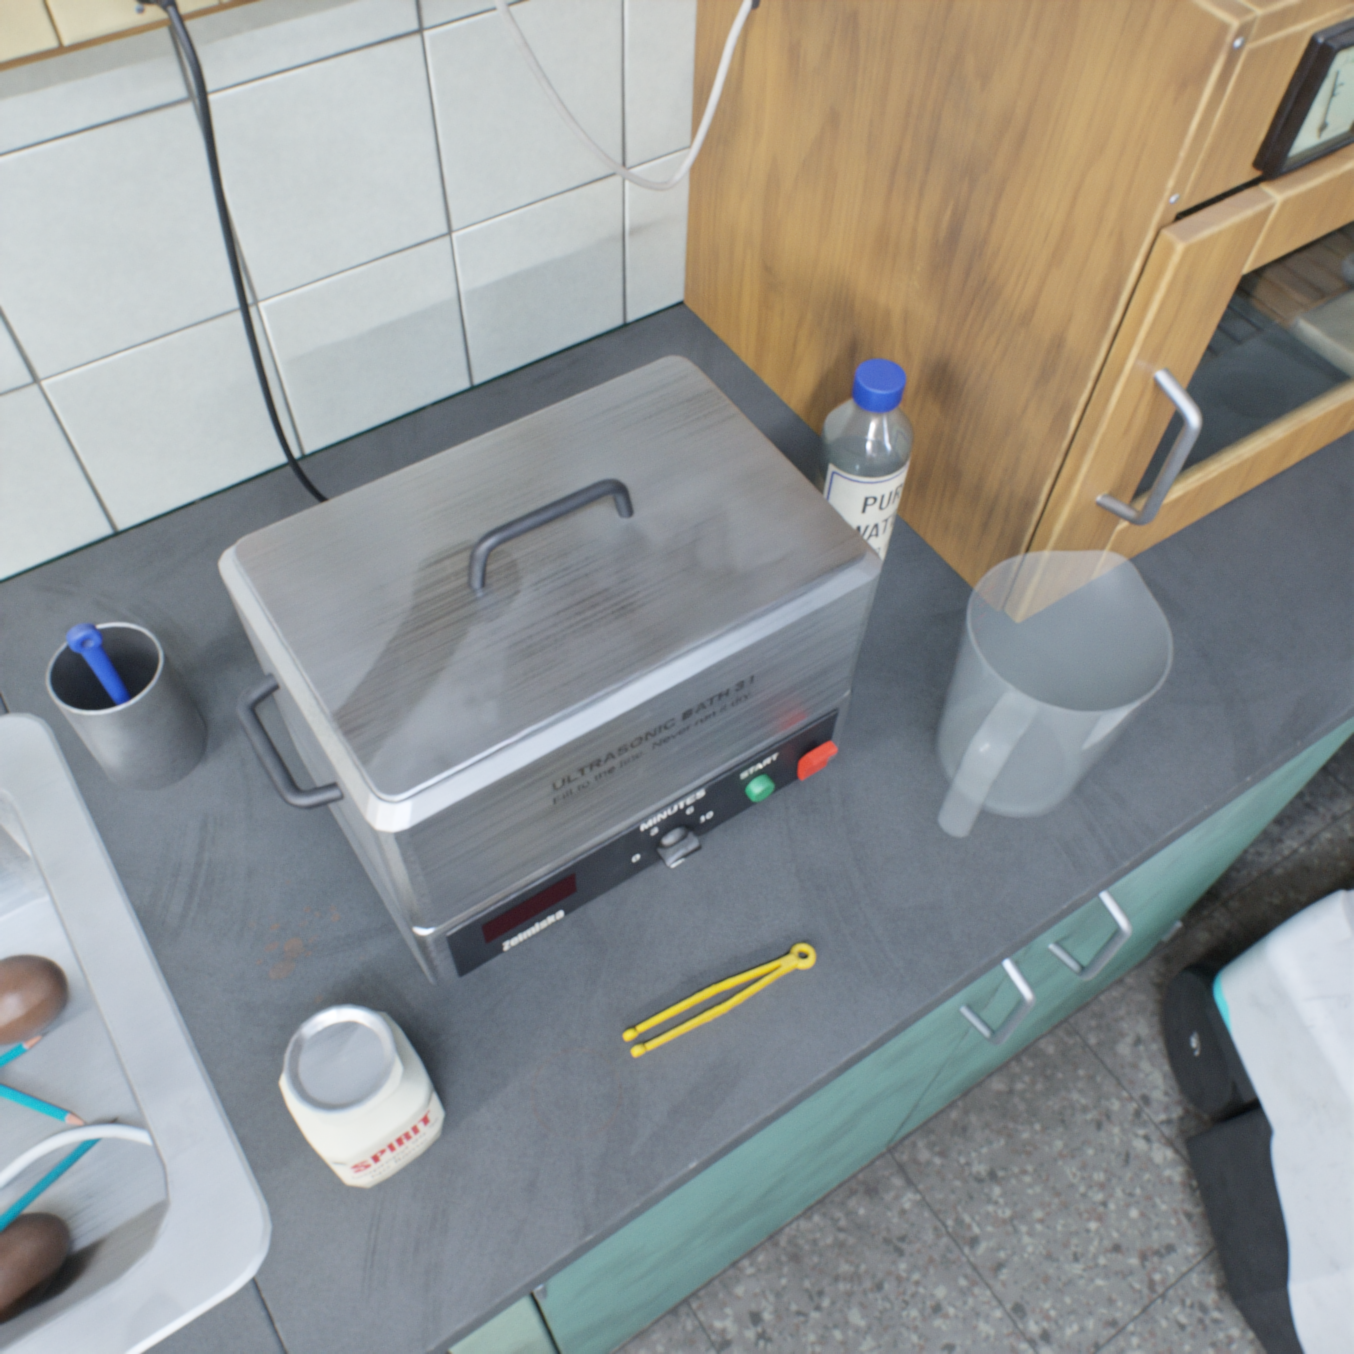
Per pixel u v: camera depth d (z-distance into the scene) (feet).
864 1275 4.705
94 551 3.016
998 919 2.532
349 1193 2.196
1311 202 2.226
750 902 2.537
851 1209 4.839
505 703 1.923
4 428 2.674
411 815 1.841
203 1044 2.339
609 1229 2.207
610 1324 3.825
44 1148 2.678
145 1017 2.358
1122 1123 5.058
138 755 2.529
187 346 2.785
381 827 1.836
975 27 2.219
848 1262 4.730
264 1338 2.063
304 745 2.327
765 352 3.348
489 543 1.986
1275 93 2.003
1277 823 5.879
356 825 2.101
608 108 2.973
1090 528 2.769
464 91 2.722
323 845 2.583
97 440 2.827
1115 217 2.148
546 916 2.378
